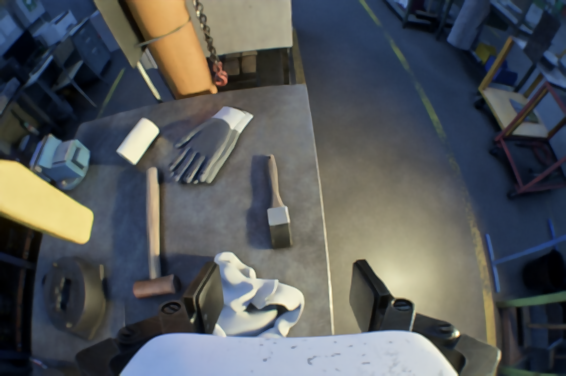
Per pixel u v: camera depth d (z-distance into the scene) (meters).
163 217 0.517
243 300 0.361
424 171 1.465
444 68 1.928
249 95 0.655
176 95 0.823
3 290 1.128
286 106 0.624
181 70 0.709
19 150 1.514
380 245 1.295
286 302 0.370
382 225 1.343
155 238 0.469
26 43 1.349
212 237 0.488
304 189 0.517
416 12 2.003
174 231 0.500
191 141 0.558
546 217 1.190
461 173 1.432
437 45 2.118
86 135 0.675
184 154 0.544
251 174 0.544
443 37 2.206
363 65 1.962
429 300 1.125
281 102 0.632
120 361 0.067
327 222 1.383
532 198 1.275
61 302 0.378
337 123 1.683
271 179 0.519
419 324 0.080
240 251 0.471
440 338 0.069
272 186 0.512
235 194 0.526
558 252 0.859
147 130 0.573
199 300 0.097
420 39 2.167
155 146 0.609
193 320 0.092
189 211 0.518
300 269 0.447
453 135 1.573
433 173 1.453
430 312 1.095
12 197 0.180
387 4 2.601
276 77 1.647
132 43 0.572
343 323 1.137
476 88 1.797
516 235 1.187
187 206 0.523
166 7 0.509
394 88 1.813
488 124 1.601
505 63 1.539
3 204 0.166
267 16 0.859
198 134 0.566
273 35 0.948
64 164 0.500
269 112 0.620
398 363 0.050
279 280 0.441
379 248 1.288
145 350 0.057
